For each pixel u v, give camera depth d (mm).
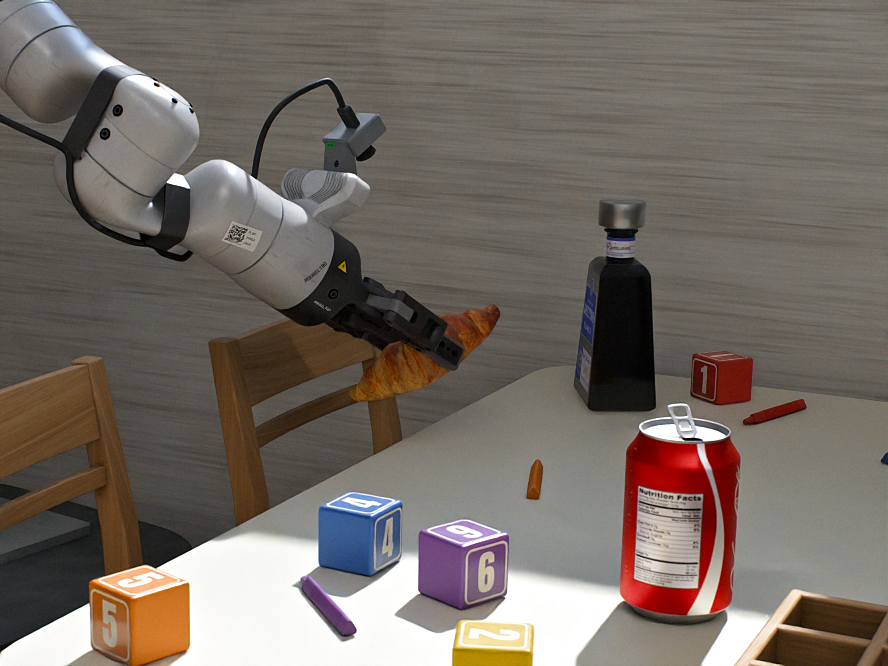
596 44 1610
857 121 1519
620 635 950
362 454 1802
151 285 1880
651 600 963
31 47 1158
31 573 1603
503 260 1692
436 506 1177
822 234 1550
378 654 915
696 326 1618
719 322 1607
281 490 1854
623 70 1603
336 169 1276
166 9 1808
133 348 1906
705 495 946
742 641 945
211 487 1894
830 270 1553
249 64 1776
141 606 883
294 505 1172
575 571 1052
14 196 1939
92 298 1918
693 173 1592
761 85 1550
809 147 1541
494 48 1655
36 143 1913
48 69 1153
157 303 1881
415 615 973
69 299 1932
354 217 1755
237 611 973
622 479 1252
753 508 1189
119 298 1902
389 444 1566
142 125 1126
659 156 1603
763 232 1573
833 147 1532
